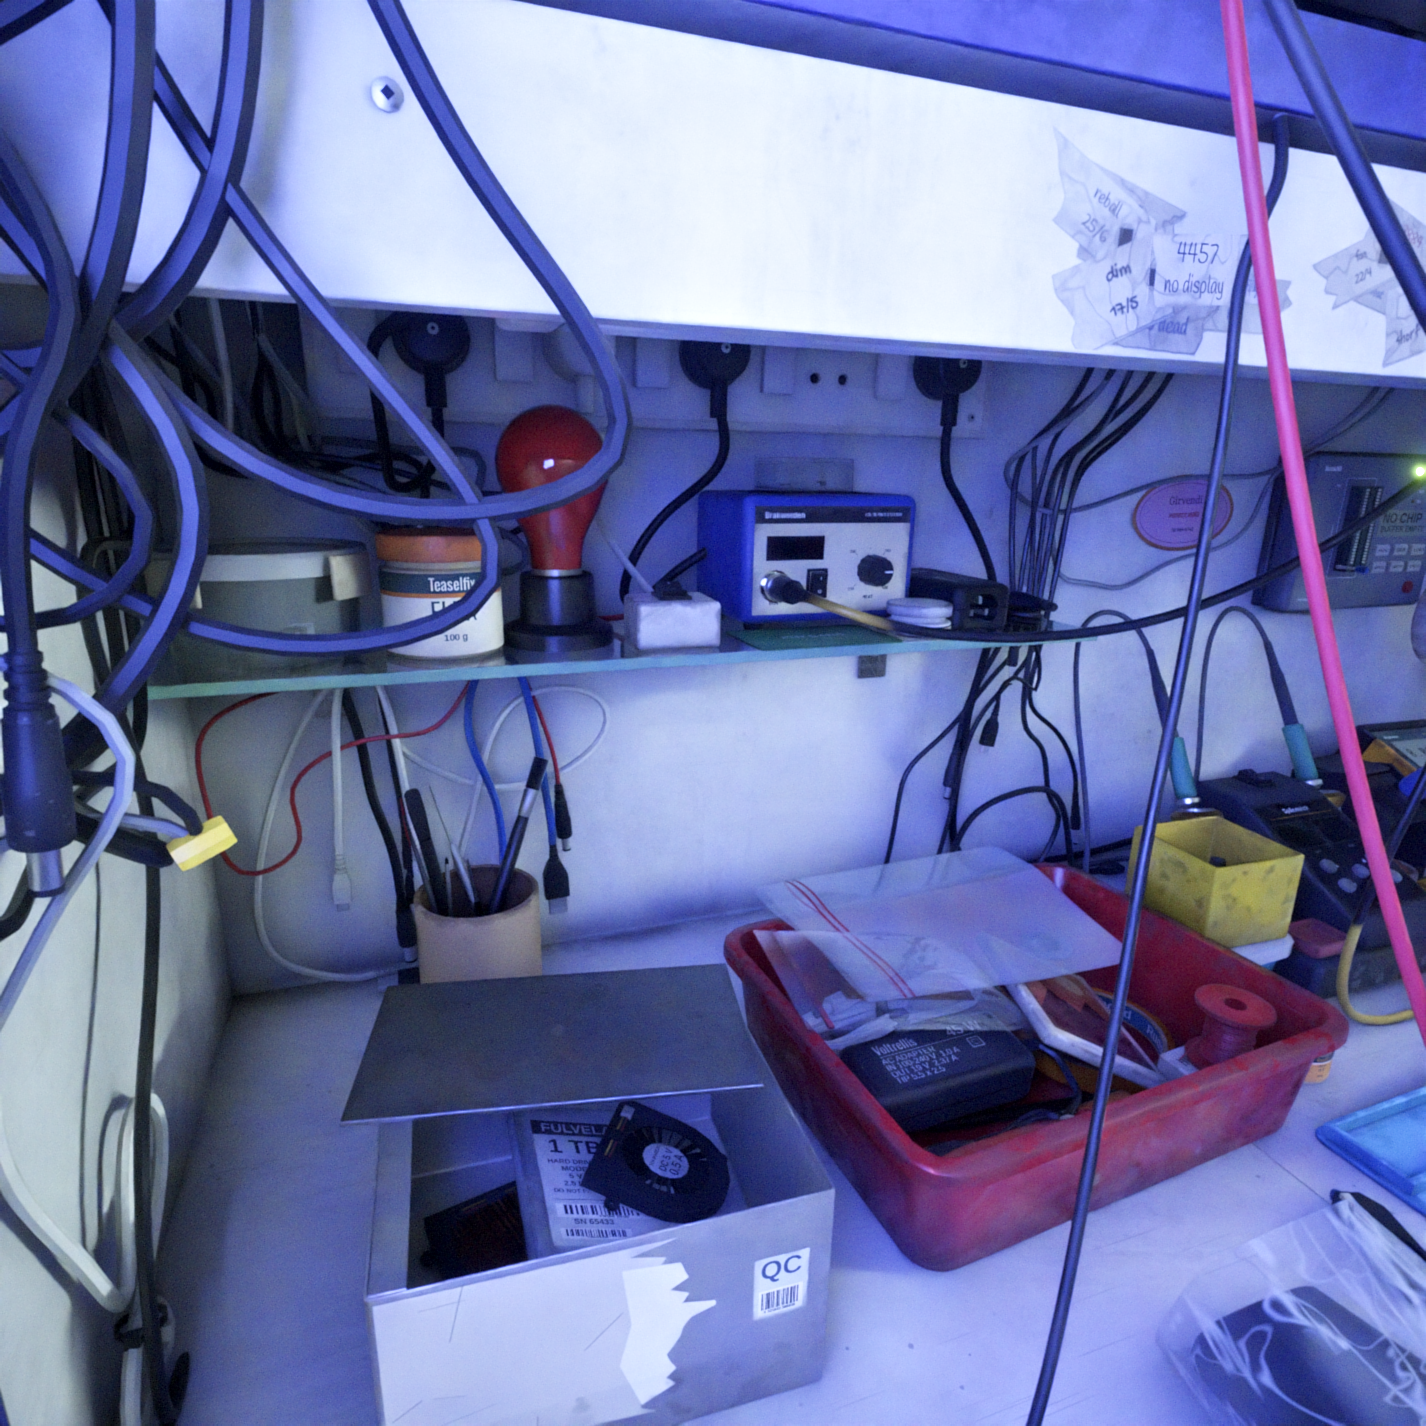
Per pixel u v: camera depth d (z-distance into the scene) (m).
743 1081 0.343
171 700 0.453
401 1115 0.322
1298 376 0.344
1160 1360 0.329
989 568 0.597
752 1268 0.294
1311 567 0.173
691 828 0.620
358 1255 0.366
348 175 0.189
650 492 0.547
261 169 0.184
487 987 0.401
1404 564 0.748
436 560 0.396
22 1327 0.243
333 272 0.193
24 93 0.168
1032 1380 0.321
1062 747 0.718
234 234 0.185
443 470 0.193
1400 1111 0.456
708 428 0.514
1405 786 0.671
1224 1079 0.381
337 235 0.191
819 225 0.226
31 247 0.154
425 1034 0.367
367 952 0.564
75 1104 0.291
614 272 0.213
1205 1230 0.385
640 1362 0.290
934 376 0.534
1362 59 0.263
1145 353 0.271
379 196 0.192
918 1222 0.352
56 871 0.162
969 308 0.247
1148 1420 0.308
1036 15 0.226
